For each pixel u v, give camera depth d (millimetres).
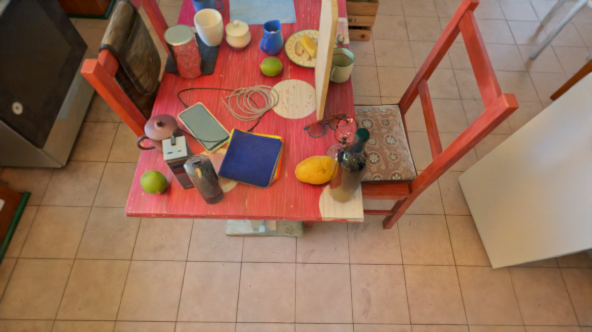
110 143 1809
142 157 945
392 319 1452
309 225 1596
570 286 1553
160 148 912
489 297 1514
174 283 1484
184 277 1498
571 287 1551
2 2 1237
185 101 1046
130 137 1833
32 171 1711
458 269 1568
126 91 993
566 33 2403
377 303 1481
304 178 884
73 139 1731
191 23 1215
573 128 1064
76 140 1809
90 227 1586
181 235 1587
